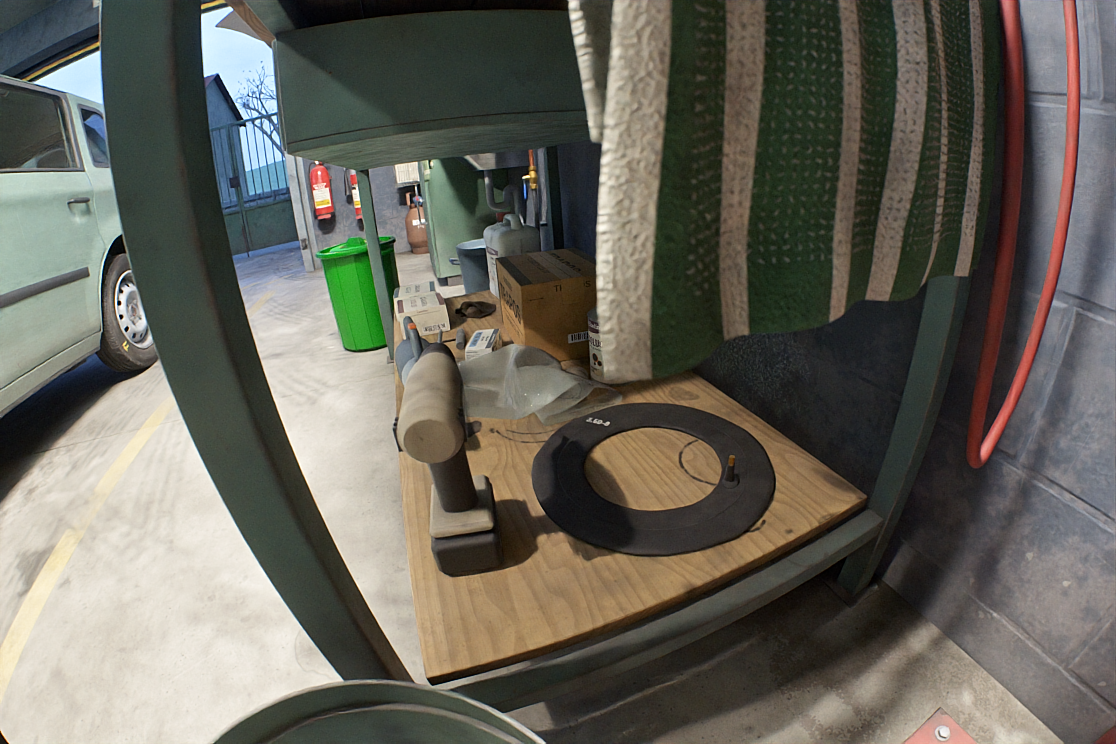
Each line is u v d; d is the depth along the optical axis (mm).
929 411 434
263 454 197
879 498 514
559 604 437
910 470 471
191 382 171
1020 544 366
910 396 453
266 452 198
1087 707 226
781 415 788
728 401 788
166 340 160
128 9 101
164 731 360
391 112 443
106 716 341
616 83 109
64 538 659
